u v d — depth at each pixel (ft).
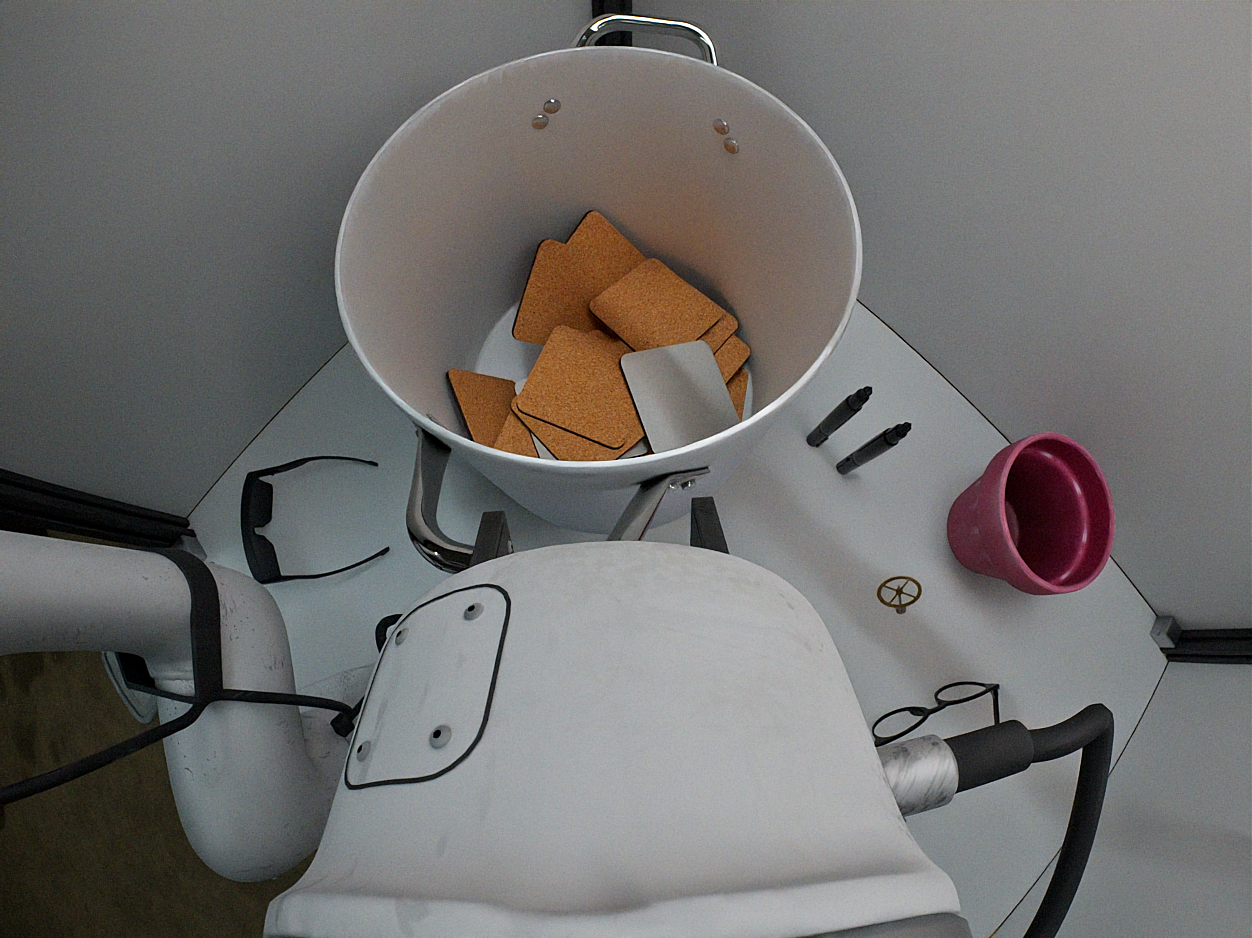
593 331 1.679
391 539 1.624
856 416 1.720
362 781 0.164
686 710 0.169
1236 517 0.992
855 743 0.180
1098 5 0.567
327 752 0.879
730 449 0.881
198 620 0.625
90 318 0.906
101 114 0.640
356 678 1.284
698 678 0.181
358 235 0.921
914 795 0.191
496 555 0.317
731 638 0.200
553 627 0.199
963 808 1.385
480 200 1.288
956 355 1.632
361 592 1.581
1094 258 0.982
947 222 1.280
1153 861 0.936
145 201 0.858
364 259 0.951
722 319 1.691
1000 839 1.344
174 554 0.653
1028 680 1.486
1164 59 0.539
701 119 1.117
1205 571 1.194
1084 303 1.090
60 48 0.479
